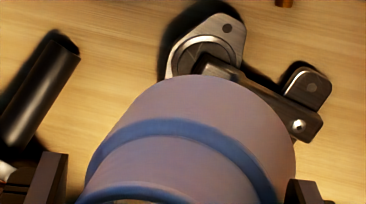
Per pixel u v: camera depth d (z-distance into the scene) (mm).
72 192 464
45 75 417
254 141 213
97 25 430
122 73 435
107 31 430
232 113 218
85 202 191
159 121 210
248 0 410
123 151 207
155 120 210
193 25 420
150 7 421
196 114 212
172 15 420
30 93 417
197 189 189
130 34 428
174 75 406
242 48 404
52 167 197
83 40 434
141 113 217
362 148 423
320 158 429
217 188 194
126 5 423
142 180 188
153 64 431
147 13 422
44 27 436
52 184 189
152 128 210
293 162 235
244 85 391
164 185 187
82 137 452
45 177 192
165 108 215
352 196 432
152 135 209
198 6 416
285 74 418
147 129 210
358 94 414
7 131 416
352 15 403
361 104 416
